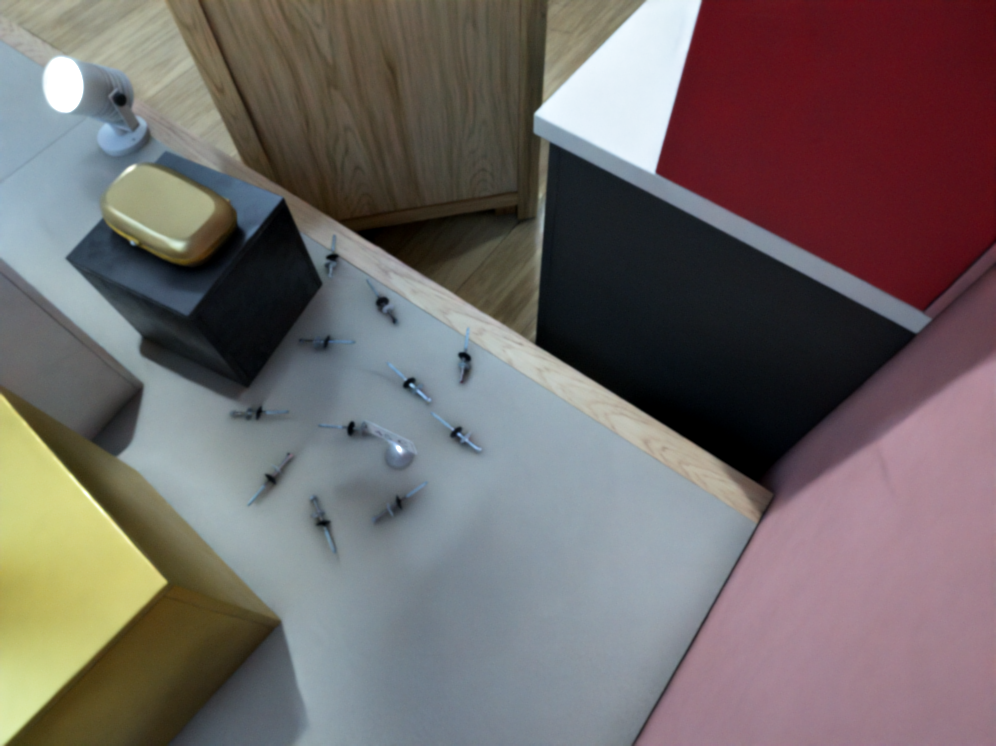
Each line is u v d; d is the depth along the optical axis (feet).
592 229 2.809
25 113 3.936
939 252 1.871
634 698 2.471
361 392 3.059
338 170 4.531
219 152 3.753
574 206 2.765
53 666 1.635
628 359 3.463
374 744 2.411
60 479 1.859
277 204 2.728
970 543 1.030
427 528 2.772
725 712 1.665
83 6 6.744
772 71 1.774
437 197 4.970
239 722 2.447
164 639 1.898
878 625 1.162
